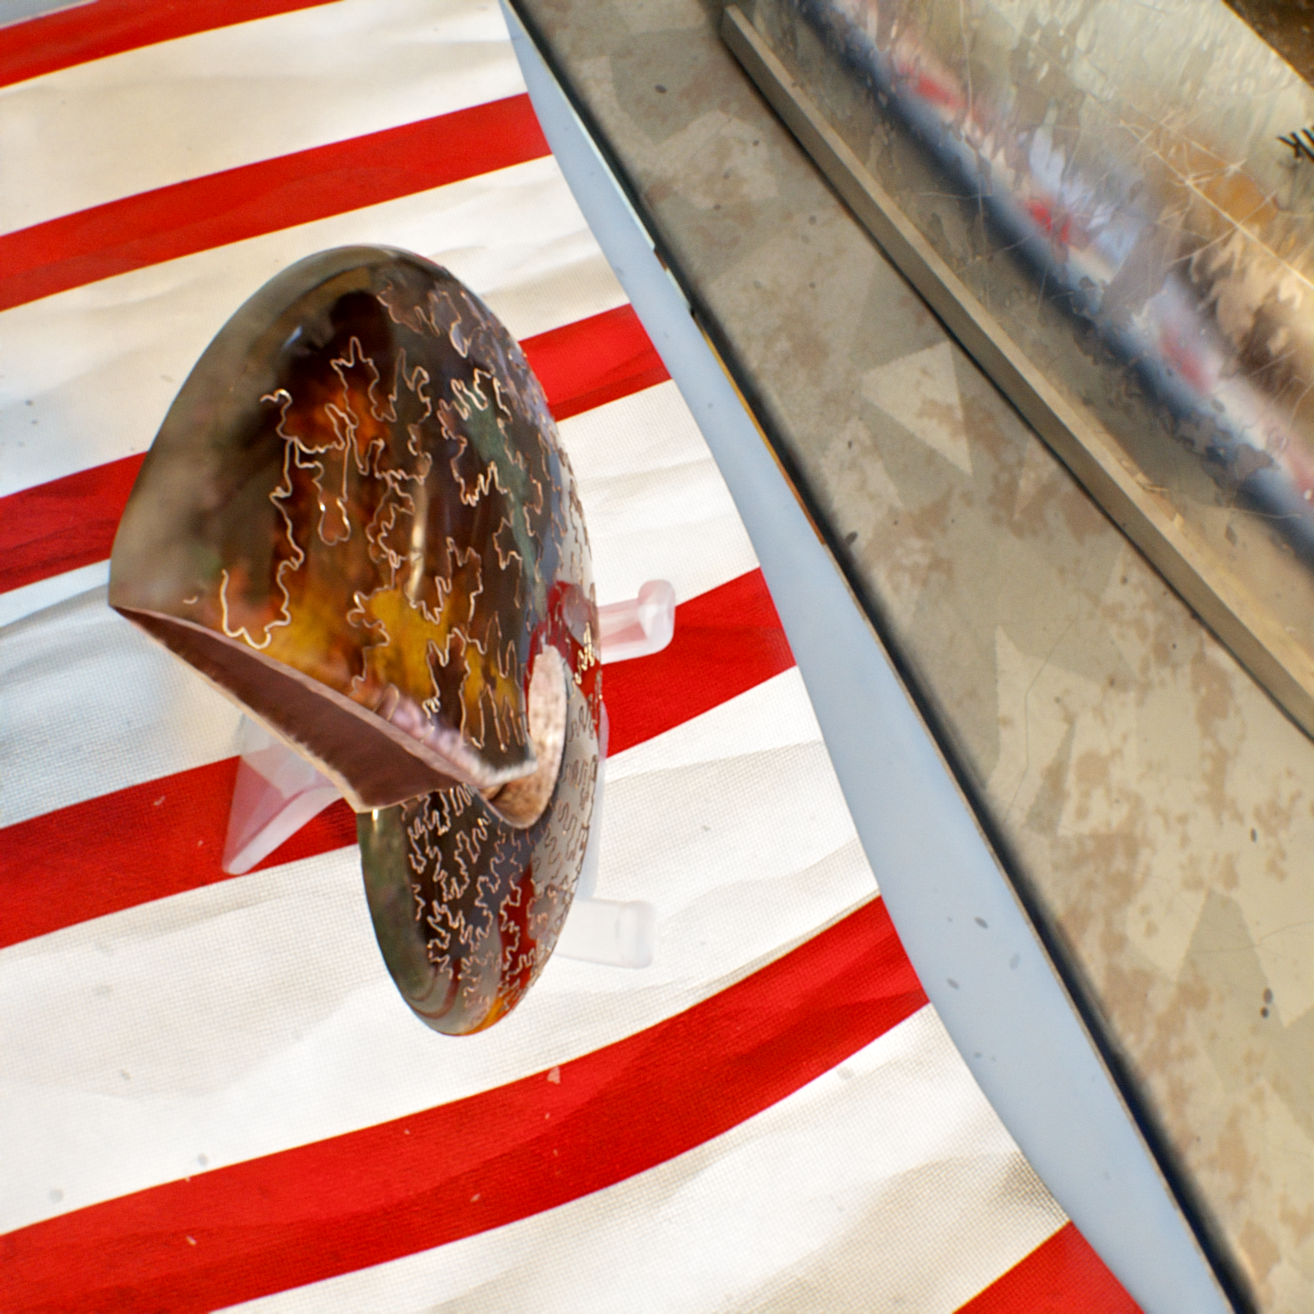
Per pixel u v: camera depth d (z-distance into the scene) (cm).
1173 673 15.9
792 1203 11.9
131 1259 11.2
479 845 8.1
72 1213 11.3
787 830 13.3
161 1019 12.1
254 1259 11.3
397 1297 11.3
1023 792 15.1
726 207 18.1
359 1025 12.2
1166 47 13.2
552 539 8.9
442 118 16.7
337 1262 11.4
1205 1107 13.8
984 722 15.4
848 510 16.4
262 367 5.7
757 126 18.8
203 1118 11.7
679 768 13.5
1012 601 16.1
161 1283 11.1
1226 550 15.3
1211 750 15.5
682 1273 11.6
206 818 12.9
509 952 8.7
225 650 5.5
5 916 12.3
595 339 15.4
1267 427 13.7
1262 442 13.8
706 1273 11.6
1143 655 16.0
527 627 7.9
